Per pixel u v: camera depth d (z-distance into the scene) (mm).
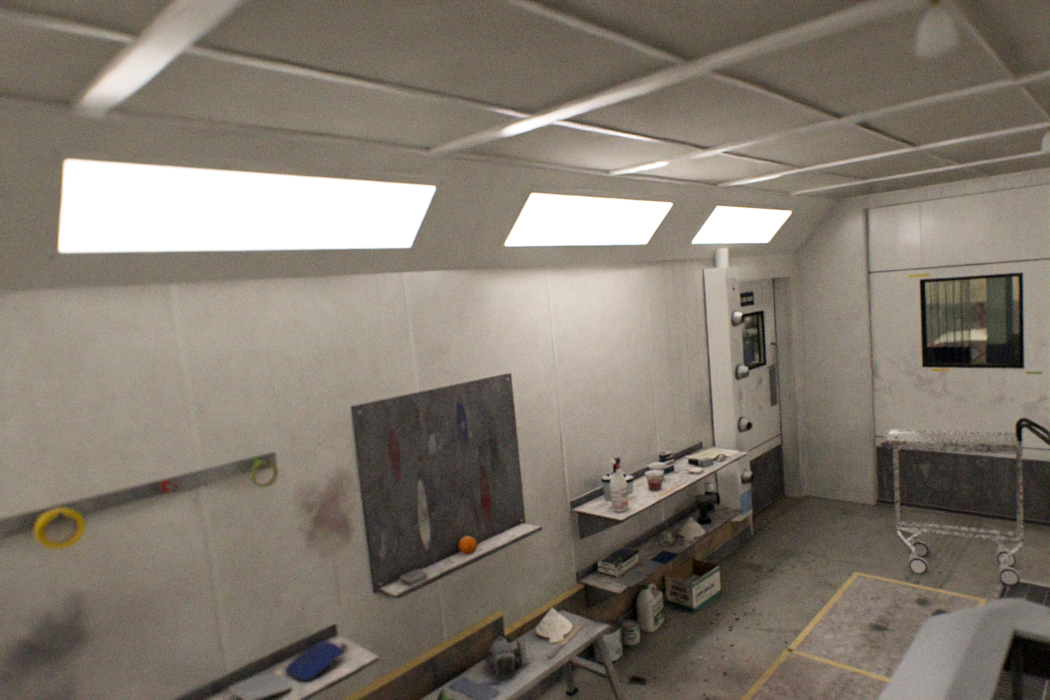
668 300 4488
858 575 4581
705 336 4863
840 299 5835
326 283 2628
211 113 1799
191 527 2261
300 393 2549
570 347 3732
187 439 2251
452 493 3087
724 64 1705
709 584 4398
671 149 2850
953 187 5156
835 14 1469
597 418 3916
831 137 2893
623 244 3927
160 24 1207
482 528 3226
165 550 2202
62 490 1994
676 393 4568
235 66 1475
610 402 4010
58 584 1987
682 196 3951
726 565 4924
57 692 1986
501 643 2920
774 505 6089
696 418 4771
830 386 5996
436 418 3016
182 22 1199
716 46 1612
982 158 3960
